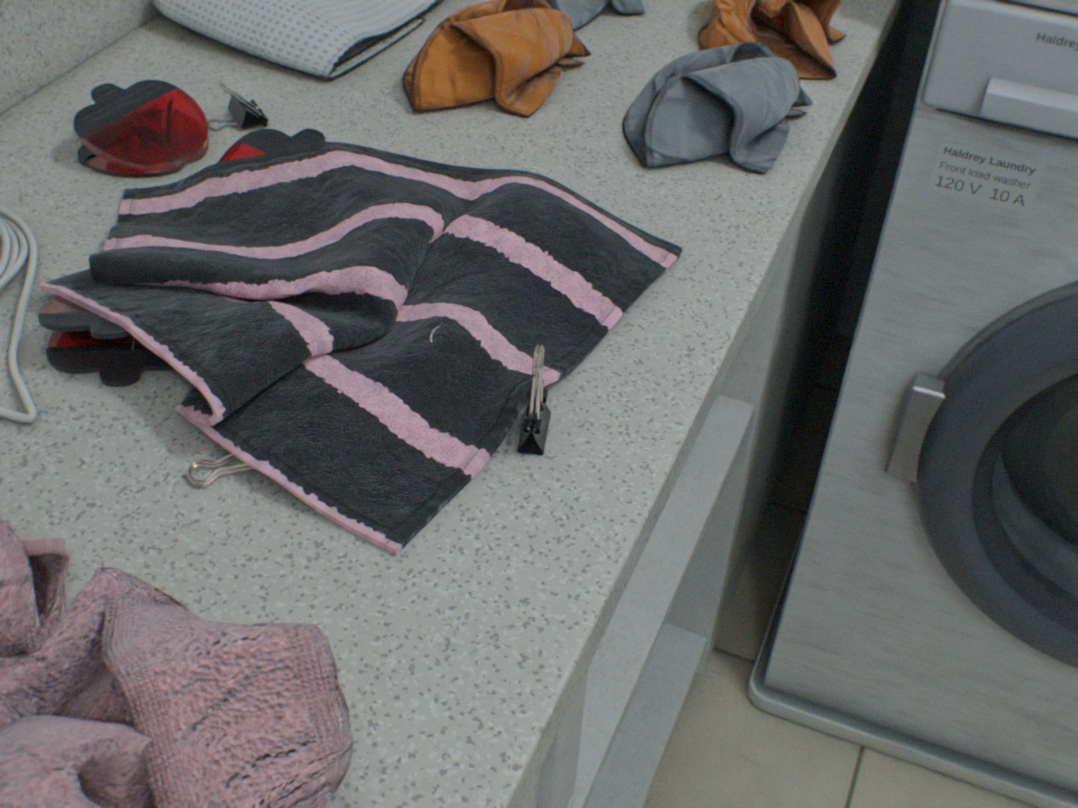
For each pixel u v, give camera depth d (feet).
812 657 5.120
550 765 2.170
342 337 2.192
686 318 2.447
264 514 2.006
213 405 2.035
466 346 2.216
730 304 2.488
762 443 4.953
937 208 3.705
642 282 2.467
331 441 2.067
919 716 5.087
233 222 2.562
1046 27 3.255
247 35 3.155
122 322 2.175
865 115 5.151
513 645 1.830
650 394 2.270
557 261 2.430
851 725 5.273
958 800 5.035
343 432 2.083
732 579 5.466
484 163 2.859
